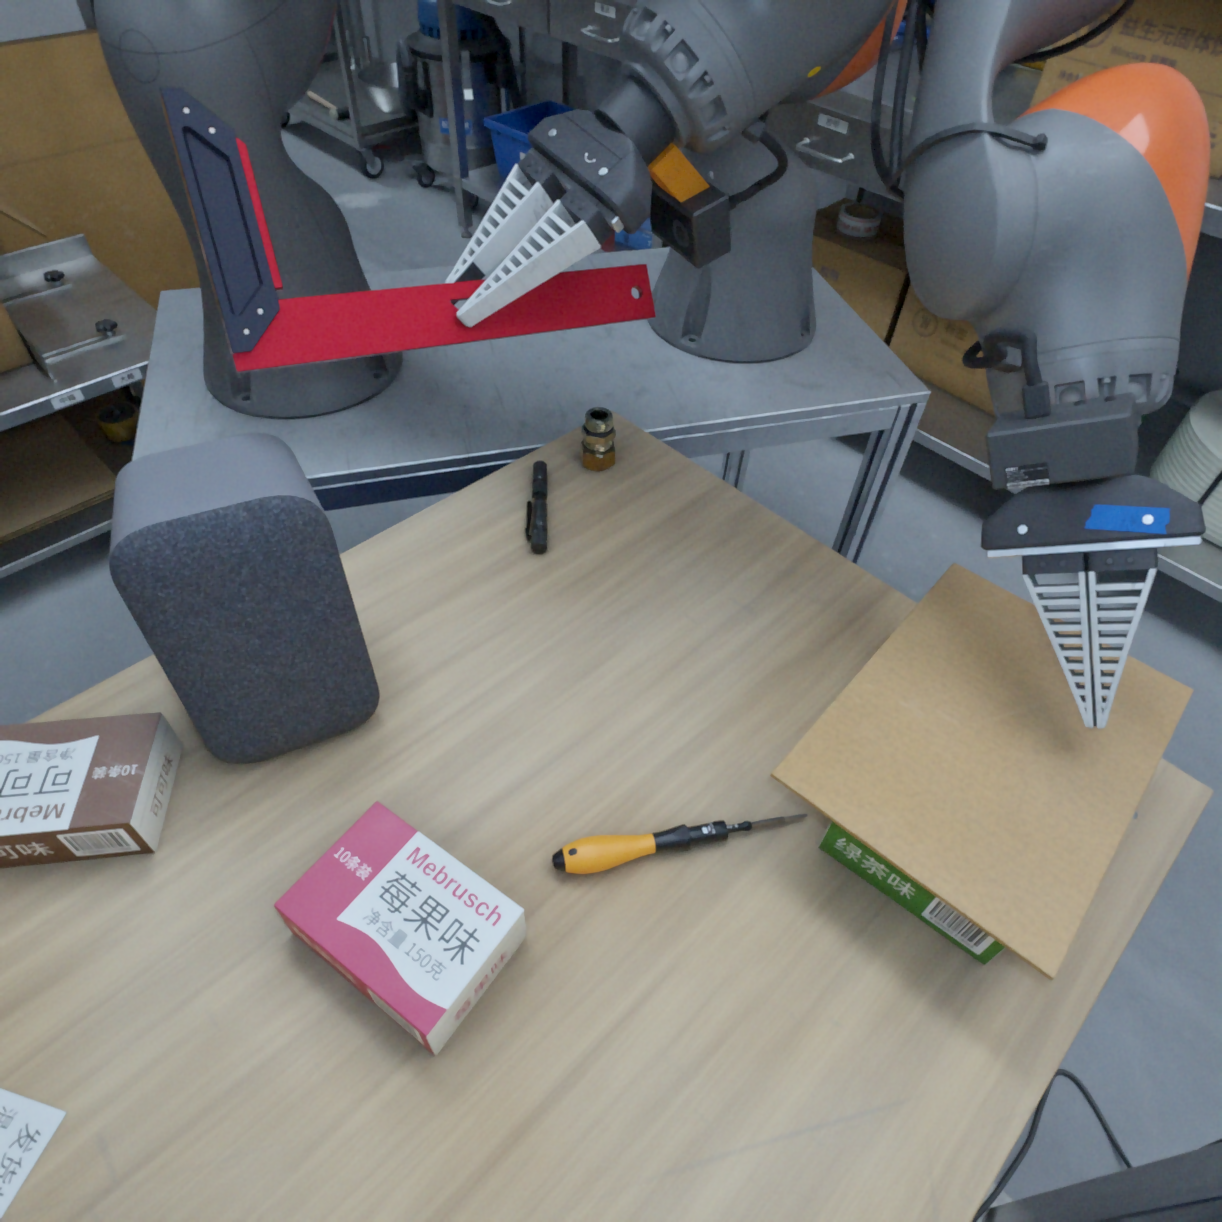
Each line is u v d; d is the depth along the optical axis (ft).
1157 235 1.446
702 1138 1.522
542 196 1.807
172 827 1.890
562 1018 1.651
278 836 1.887
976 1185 1.491
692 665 2.278
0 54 5.152
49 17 5.315
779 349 3.529
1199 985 4.046
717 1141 1.520
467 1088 1.561
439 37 8.695
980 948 1.731
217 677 1.738
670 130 1.728
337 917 1.619
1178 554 5.217
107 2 2.227
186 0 2.203
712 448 3.339
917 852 1.591
